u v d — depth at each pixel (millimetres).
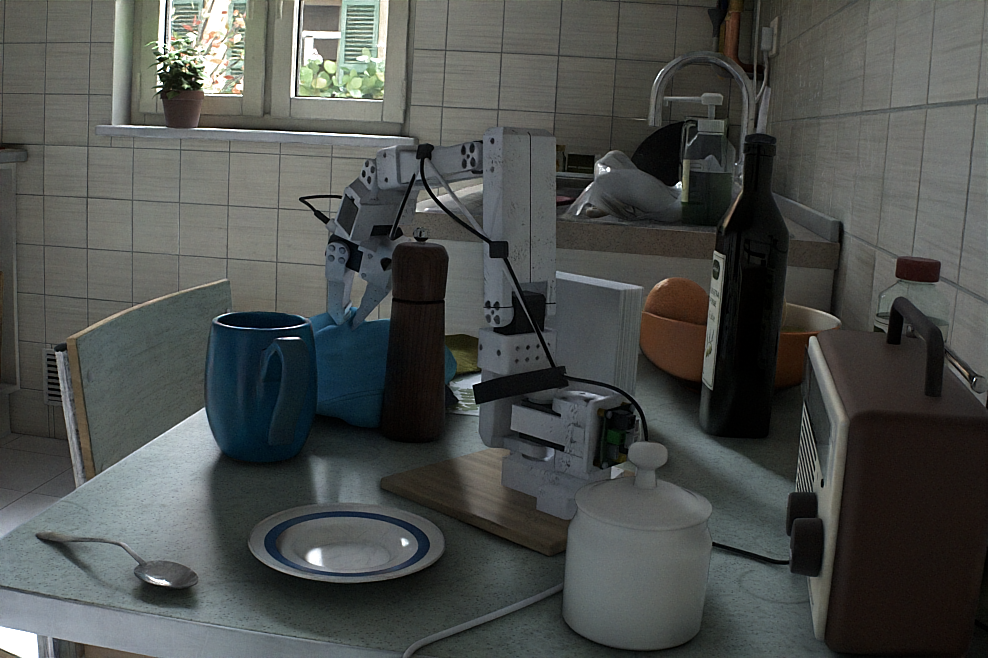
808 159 1614
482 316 1385
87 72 2877
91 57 2867
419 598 580
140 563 577
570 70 2697
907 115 1006
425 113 2768
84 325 3011
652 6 2641
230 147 2857
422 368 859
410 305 851
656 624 526
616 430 694
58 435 3088
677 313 1063
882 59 1128
